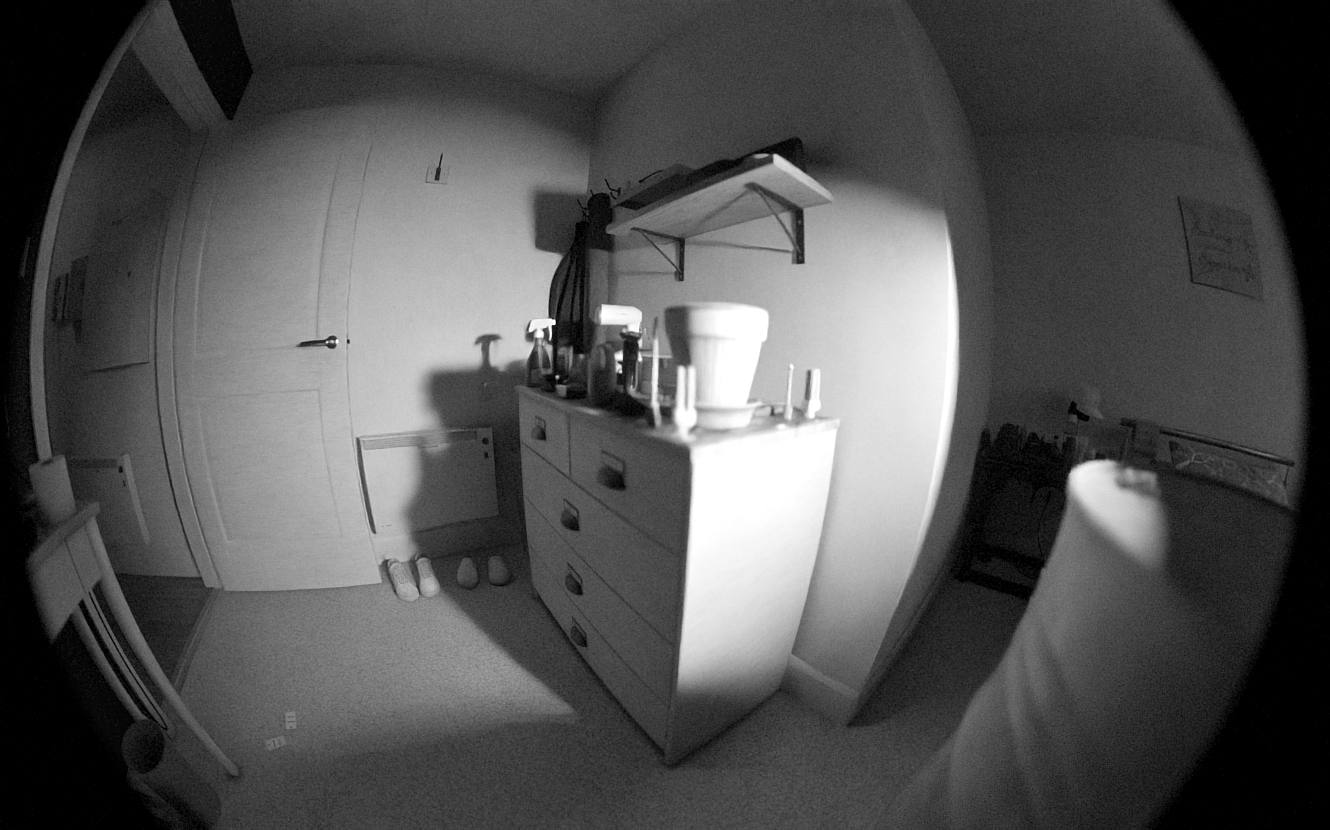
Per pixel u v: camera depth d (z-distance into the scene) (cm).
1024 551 129.7
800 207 80.4
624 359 97.1
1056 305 114.3
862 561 74.9
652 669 66.5
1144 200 51.4
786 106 78.7
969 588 122.4
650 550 63.6
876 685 79.7
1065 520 20.7
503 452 170.6
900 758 55.0
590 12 94.7
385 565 136.0
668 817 49.7
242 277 75.3
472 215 144.0
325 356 102.4
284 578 93.9
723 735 74.8
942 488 74.1
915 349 64.1
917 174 56.7
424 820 36.1
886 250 66.3
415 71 106.6
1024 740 11.1
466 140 133.1
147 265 42.4
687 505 54.7
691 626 58.5
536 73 133.7
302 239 88.4
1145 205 51.9
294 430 97.5
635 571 68.3
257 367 85.2
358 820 27.5
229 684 39.3
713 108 100.0
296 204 83.2
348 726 53.1
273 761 27.8
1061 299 111.2
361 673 74.0
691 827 46.7
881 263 67.8
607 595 79.5
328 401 105.1
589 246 153.3
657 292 132.0
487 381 161.7
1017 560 128.1
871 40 53.3
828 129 70.9
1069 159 84.4
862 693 71.2
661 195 109.3
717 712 71.3
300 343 91.8
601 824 46.8
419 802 40.5
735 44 87.0
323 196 89.4
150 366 54.4
